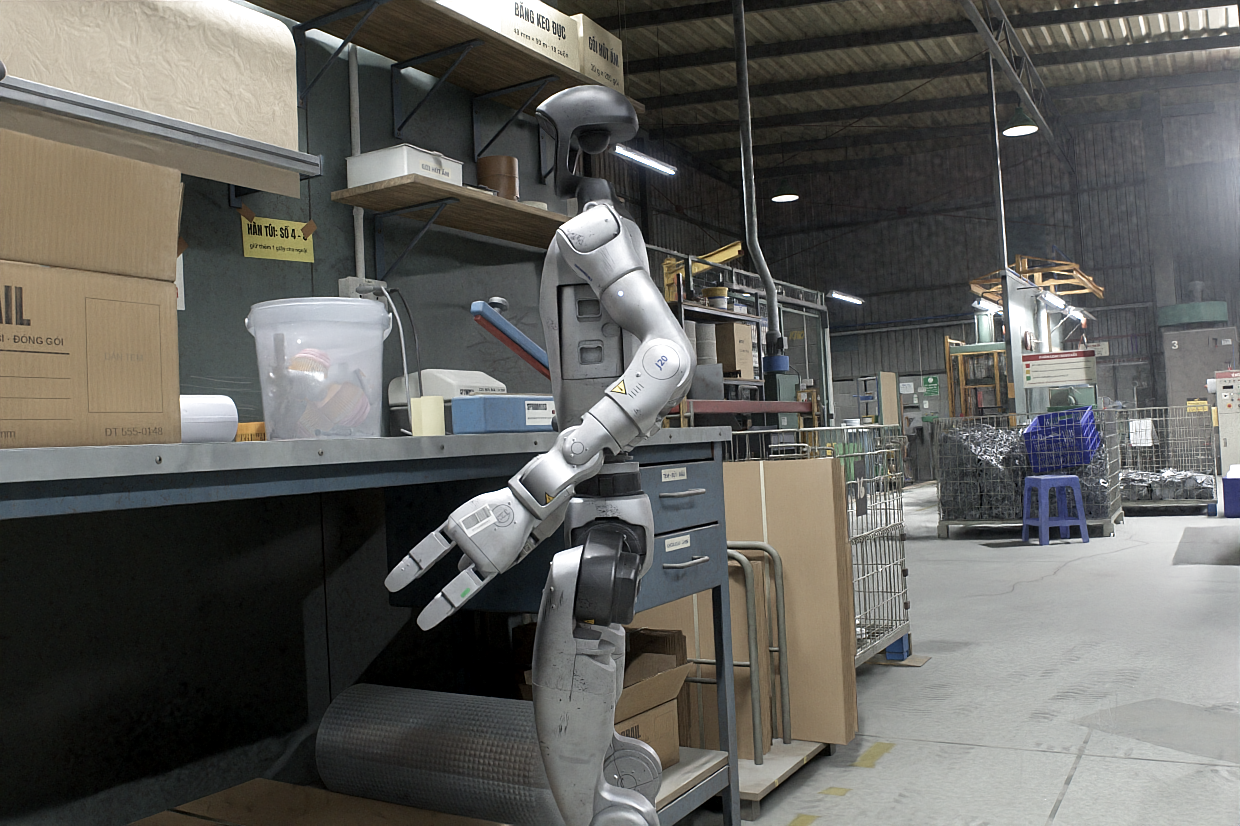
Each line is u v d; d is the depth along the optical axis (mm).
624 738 1523
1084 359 10406
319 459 1238
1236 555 5906
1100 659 3580
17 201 1052
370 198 2304
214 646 2005
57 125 1553
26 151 1058
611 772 1478
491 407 2081
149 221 1196
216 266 2065
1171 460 13491
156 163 1700
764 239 17755
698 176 16499
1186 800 2211
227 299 2083
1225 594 4677
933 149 16258
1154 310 14715
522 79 2691
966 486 7718
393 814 1729
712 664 2509
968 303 16052
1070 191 15180
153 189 1198
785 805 2351
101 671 1799
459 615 2583
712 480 2172
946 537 7776
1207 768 2402
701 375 4106
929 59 12594
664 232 15386
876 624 3776
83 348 1119
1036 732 2785
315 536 2244
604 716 1261
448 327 2669
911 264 16484
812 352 11967
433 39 2393
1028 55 12414
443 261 2667
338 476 1296
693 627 2560
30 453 936
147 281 1197
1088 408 7819
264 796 1849
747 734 2485
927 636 4165
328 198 2337
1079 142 15214
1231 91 13859
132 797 1831
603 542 1300
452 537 1181
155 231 1204
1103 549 6551
